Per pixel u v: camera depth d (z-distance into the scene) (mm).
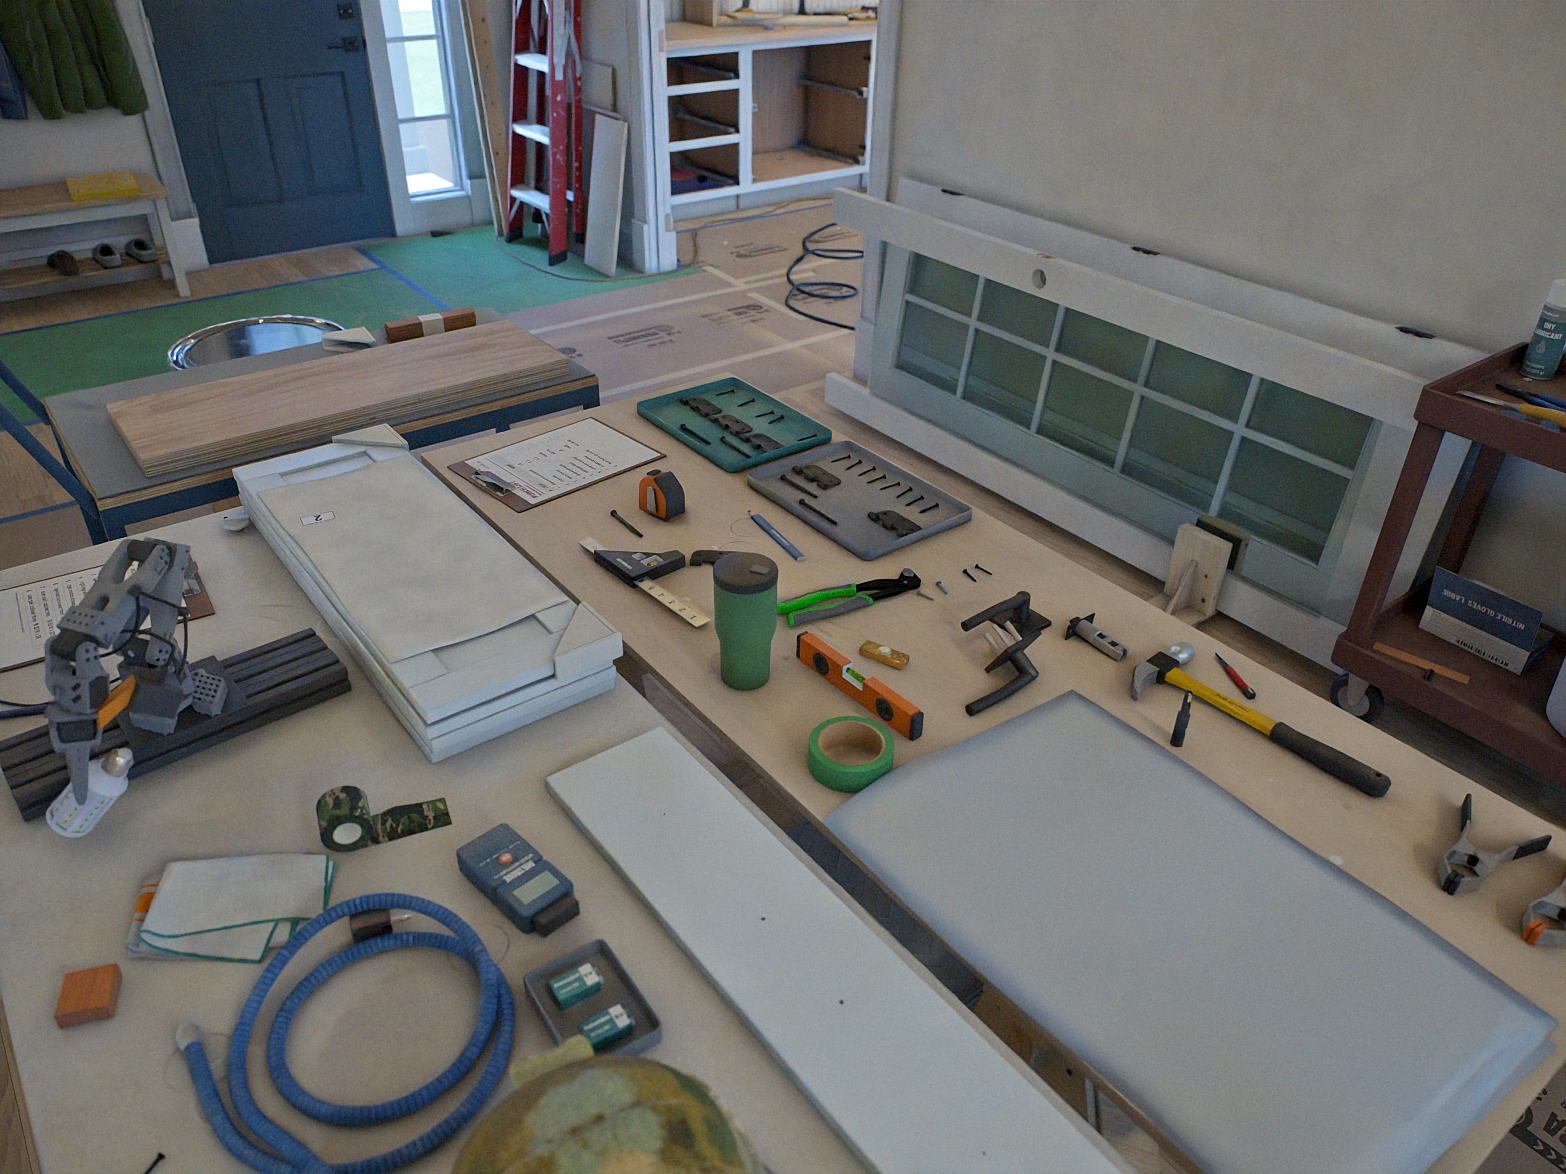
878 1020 1101
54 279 4791
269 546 1850
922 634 1648
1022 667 1546
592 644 1484
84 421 2268
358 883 1257
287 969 1159
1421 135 2600
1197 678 1572
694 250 5822
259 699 1456
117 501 2026
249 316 4886
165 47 4947
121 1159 989
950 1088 1042
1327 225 2834
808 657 1569
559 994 1115
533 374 2466
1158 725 1485
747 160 6289
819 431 2198
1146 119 3138
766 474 2044
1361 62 2652
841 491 2002
